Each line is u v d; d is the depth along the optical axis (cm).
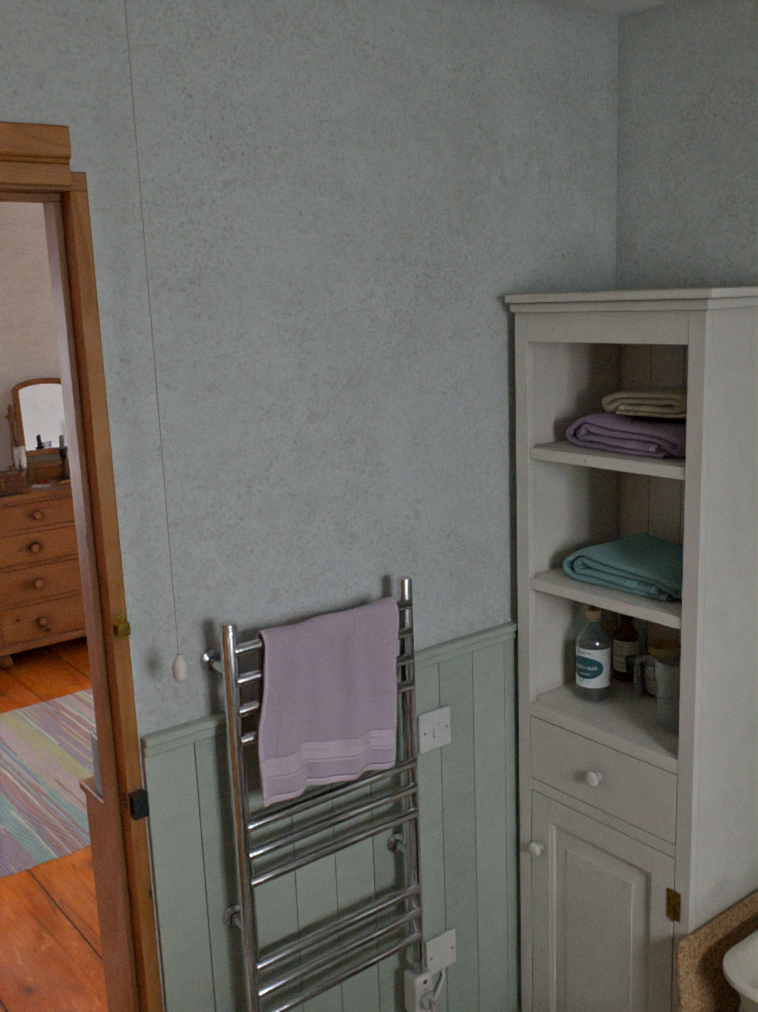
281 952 188.1
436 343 202.8
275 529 185.5
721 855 202.3
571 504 226.7
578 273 225.2
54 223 157.8
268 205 175.2
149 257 163.3
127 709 172.2
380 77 185.7
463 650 216.8
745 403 185.4
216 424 175.0
